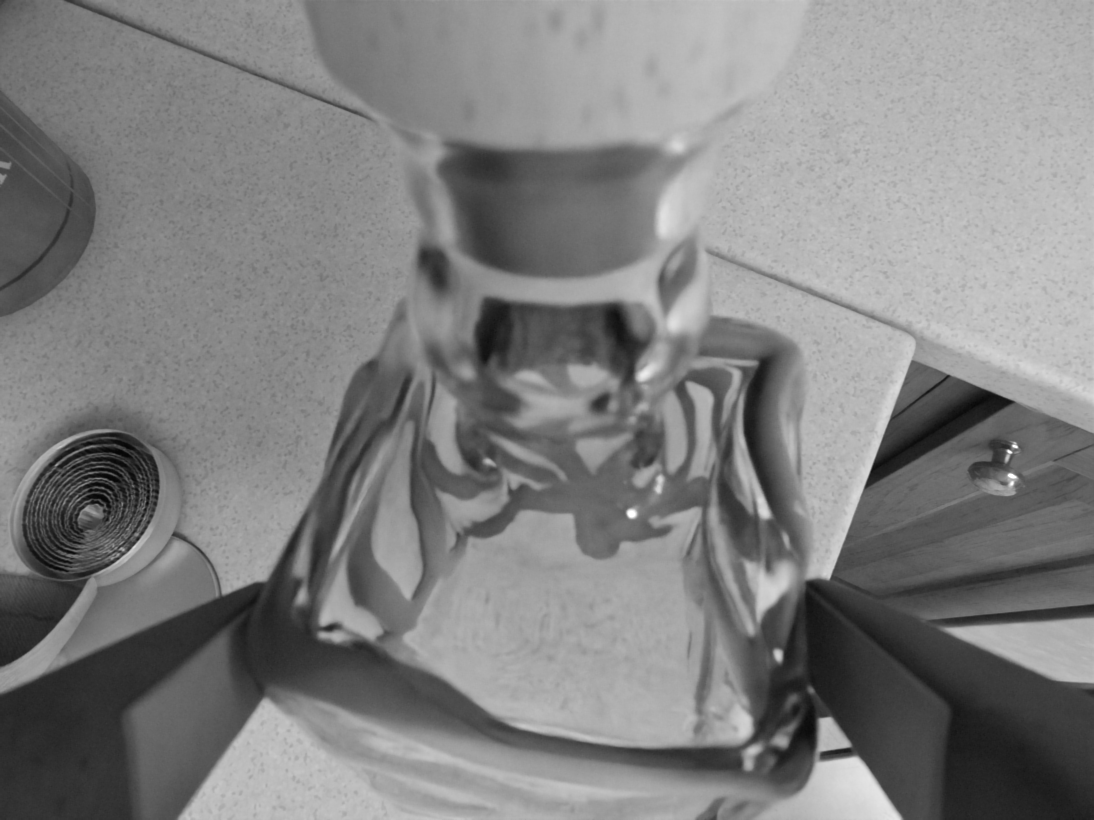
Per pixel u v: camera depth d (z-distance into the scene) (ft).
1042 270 1.297
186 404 1.292
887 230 1.334
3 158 1.194
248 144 1.456
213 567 1.197
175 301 1.355
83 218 1.387
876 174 1.371
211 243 1.390
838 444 1.217
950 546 2.340
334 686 0.317
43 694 0.257
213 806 1.092
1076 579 2.101
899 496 2.153
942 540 2.325
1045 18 1.464
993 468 1.559
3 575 1.204
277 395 1.289
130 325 1.344
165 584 1.180
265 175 1.431
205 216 1.409
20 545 1.168
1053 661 3.061
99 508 1.186
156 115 1.488
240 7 1.566
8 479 1.264
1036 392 1.278
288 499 1.231
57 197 1.318
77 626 1.166
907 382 1.700
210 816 1.088
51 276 1.357
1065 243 1.311
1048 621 2.636
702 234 1.350
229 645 0.328
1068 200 1.337
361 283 1.349
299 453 1.255
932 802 0.256
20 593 1.193
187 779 0.288
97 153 1.466
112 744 0.245
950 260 1.310
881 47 1.459
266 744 1.115
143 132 1.476
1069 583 2.152
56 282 1.372
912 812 0.270
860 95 1.426
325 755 1.107
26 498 1.184
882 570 2.928
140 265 1.382
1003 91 1.415
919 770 0.264
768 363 0.389
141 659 0.288
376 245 1.372
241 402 1.288
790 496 0.346
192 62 1.526
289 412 1.278
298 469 1.246
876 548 2.752
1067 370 1.239
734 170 1.387
